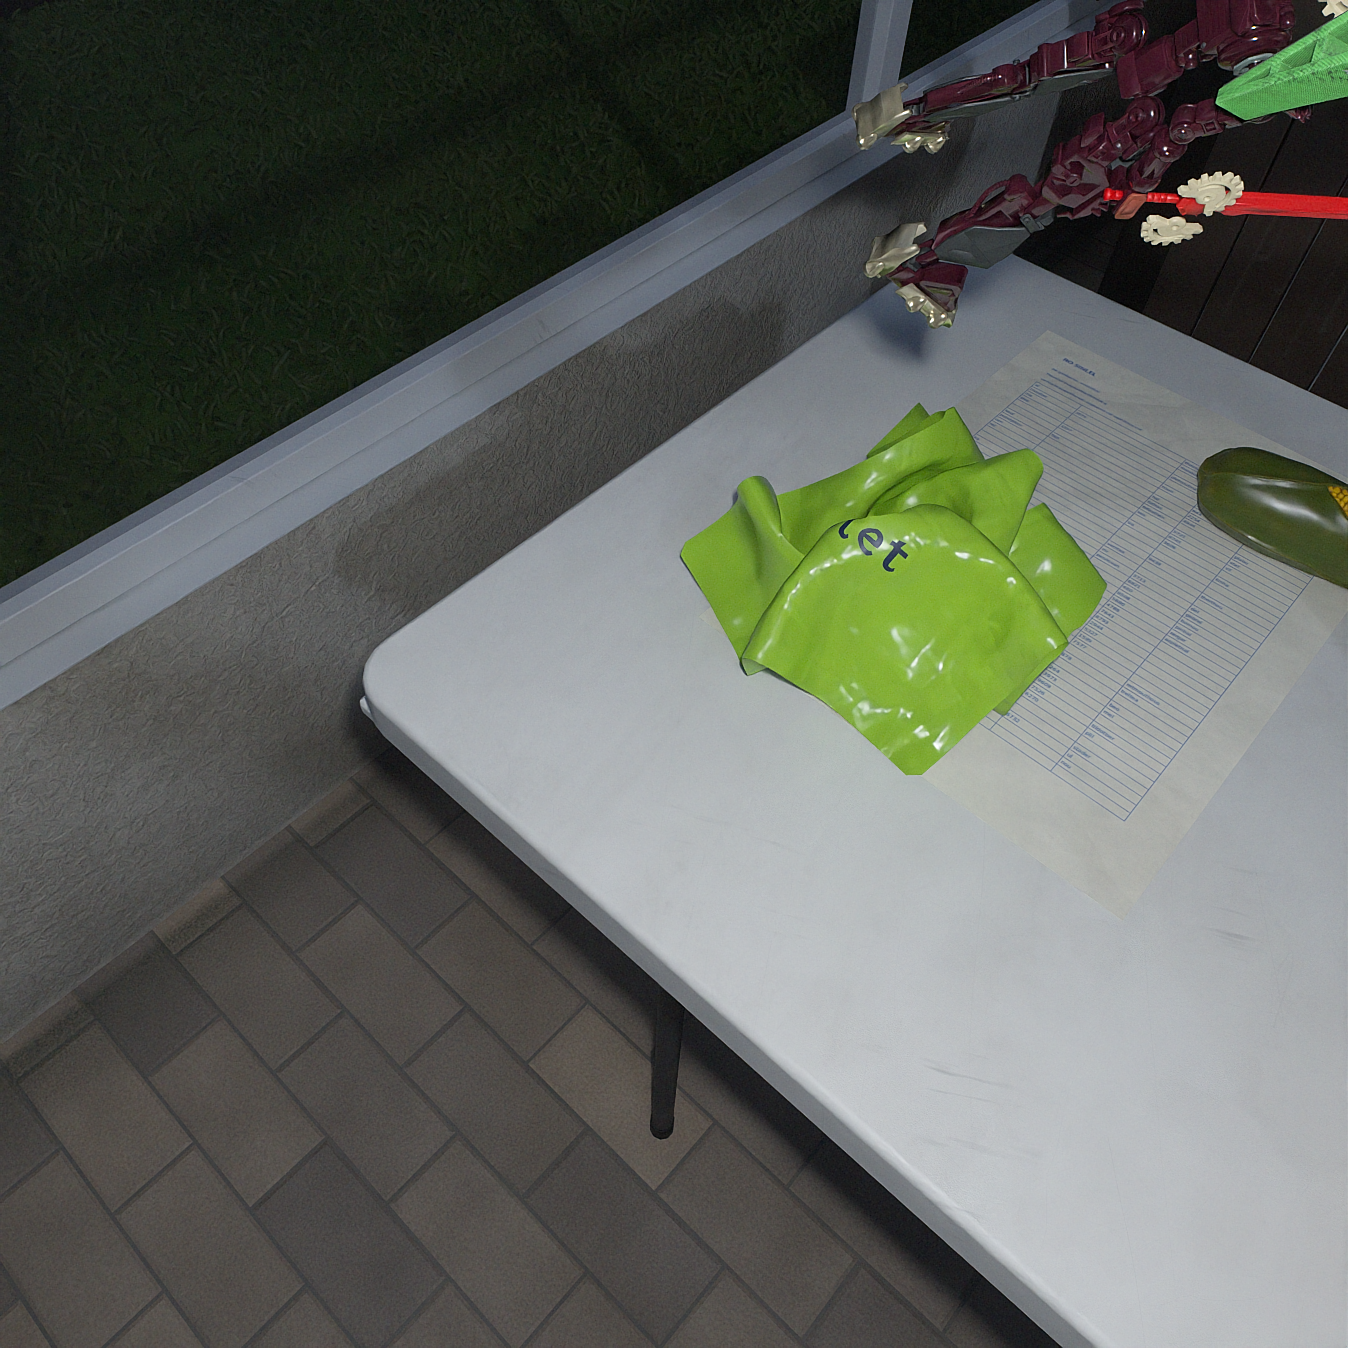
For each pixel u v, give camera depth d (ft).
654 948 1.831
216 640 3.759
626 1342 3.567
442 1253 3.709
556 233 7.360
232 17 9.252
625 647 2.210
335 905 4.463
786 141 8.231
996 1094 1.695
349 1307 3.607
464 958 4.341
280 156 7.907
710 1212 3.808
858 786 2.026
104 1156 3.866
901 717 2.081
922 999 1.784
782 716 2.117
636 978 4.310
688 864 1.920
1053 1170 1.630
